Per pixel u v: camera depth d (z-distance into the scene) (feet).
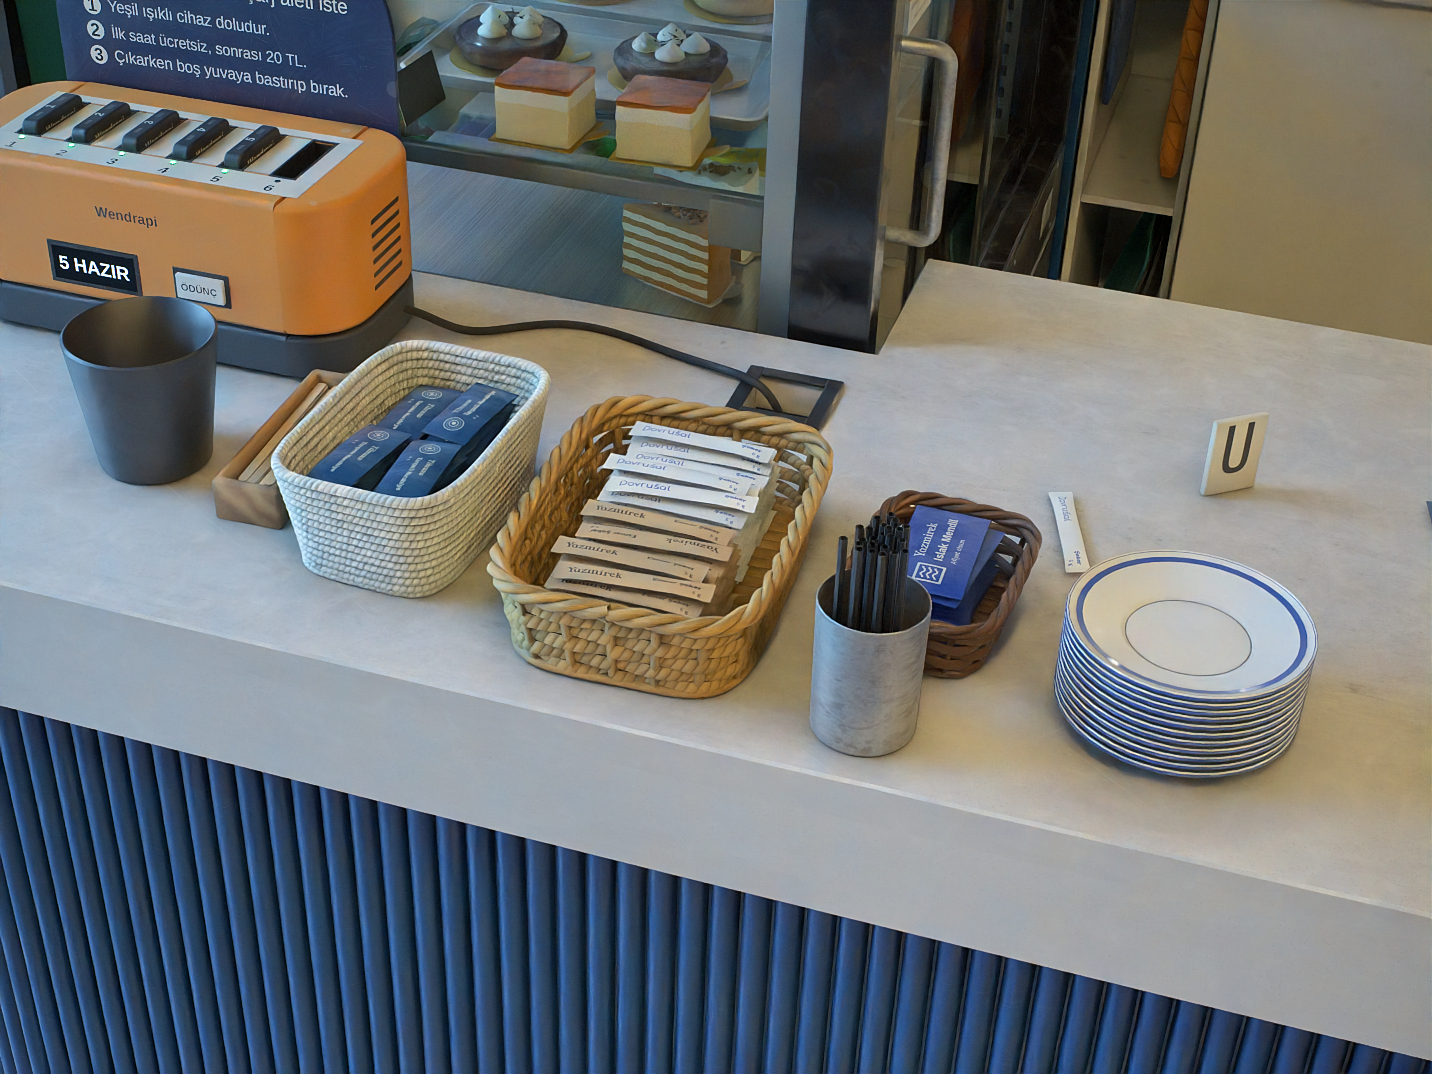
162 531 4.575
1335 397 5.260
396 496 4.303
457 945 4.780
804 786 3.997
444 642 4.274
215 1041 5.295
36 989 5.403
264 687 4.315
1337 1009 3.887
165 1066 5.409
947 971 4.333
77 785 4.919
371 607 4.367
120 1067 5.477
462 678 4.177
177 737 4.486
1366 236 8.843
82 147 5.092
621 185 5.557
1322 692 4.235
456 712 4.180
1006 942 4.056
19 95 5.358
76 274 5.152
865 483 4.840
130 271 5.093
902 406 5.144
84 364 4.514
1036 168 8.736
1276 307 9.148
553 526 4.450
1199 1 8.790
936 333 5.469
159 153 5.076
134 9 5.306
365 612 4.351
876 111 5.033
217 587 4.407
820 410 5.094
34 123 5.144
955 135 7.044
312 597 4.389
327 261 4.951
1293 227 8.923
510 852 4.553
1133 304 5.649
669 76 5.873
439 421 4.545
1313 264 8.986
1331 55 8.473
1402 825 3.900
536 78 5.577
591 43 6.251
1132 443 5.034
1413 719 4.171
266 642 4.253
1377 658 4.339
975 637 4.105
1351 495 4.871
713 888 4.429
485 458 4.357
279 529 4.598
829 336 5.417
